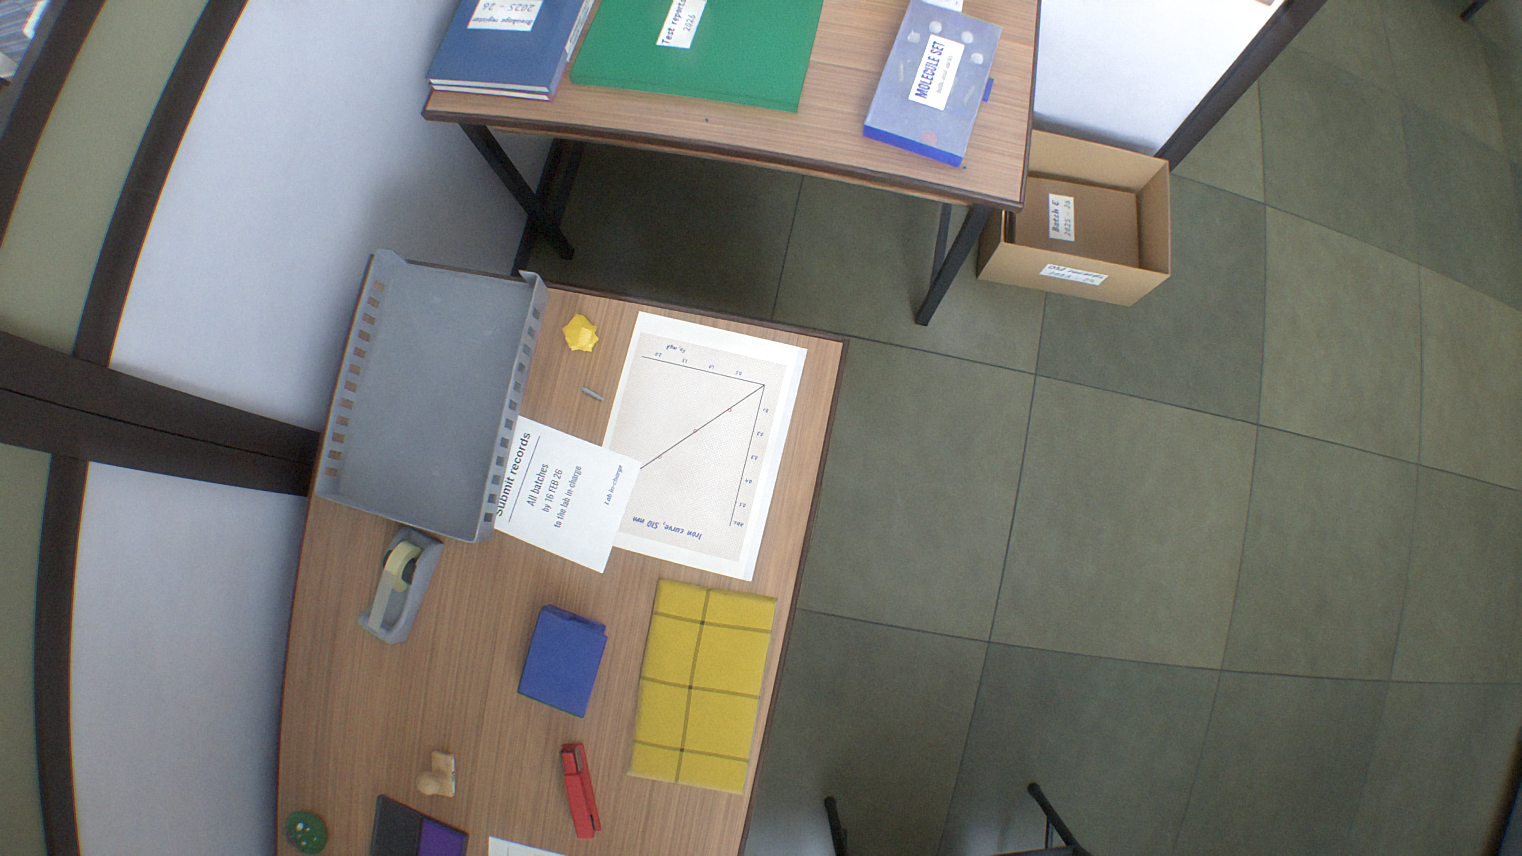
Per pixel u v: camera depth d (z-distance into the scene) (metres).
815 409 1.046
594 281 1.865
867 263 1.871
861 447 1.801
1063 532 1.769
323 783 0.954
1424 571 1.738
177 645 0.802
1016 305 1.855
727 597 1.003
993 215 1.738
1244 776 1.661
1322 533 1.761
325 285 1.076
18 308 0.492
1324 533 1.761
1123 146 1.768
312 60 0.891
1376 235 1.898
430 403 1.043
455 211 1.457
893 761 1.686
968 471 1.792
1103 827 1.649
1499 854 1.561
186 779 0.800
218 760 0.884
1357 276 1.876
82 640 0.614
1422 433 1.802
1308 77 1.983
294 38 0.835
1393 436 1.801
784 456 1.036
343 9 0.918
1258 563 1.751
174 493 0.790
